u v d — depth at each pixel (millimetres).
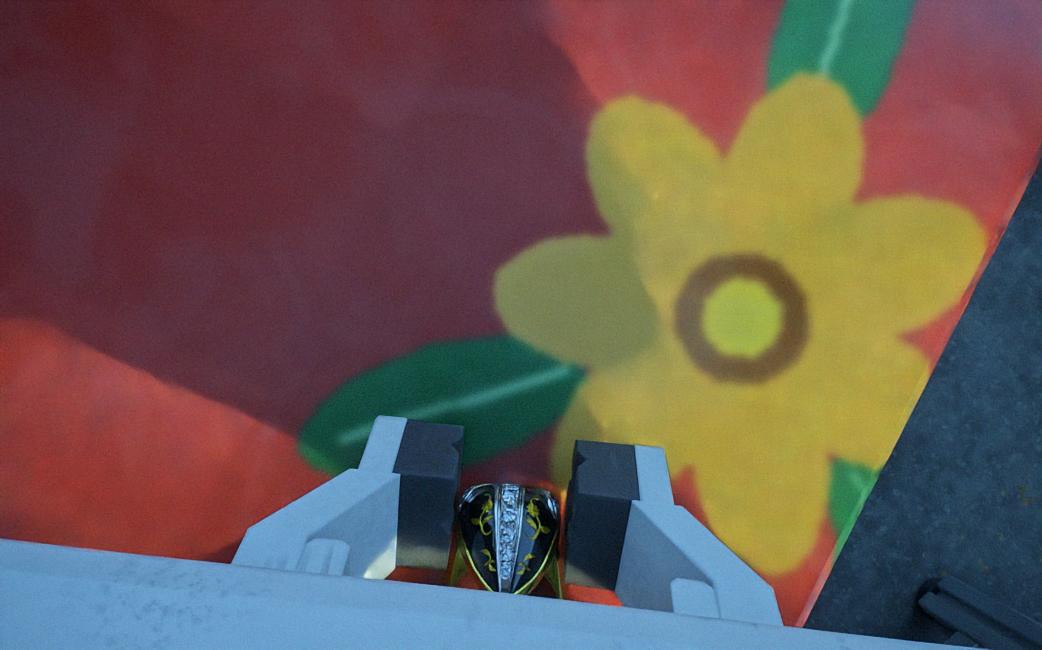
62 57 163
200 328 163
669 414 163
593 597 163
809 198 164
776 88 164
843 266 163
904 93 164
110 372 163
